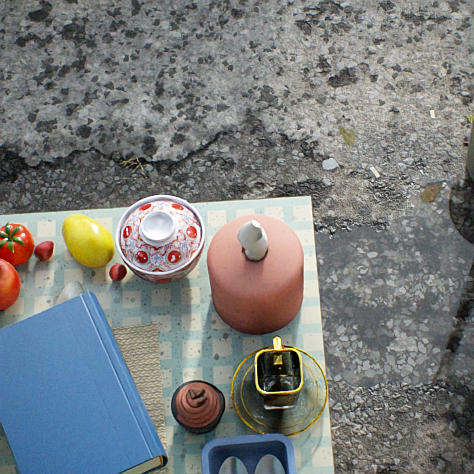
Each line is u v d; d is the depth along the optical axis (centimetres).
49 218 152.9
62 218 152.8
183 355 142.8
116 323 145.3
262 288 134.0
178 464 136.4
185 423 134.8
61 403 135.1
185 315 145.4
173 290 147.1
